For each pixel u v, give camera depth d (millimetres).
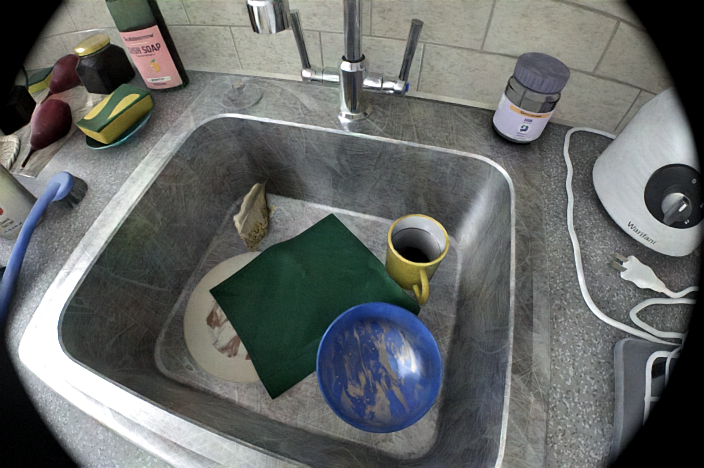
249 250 530
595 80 370
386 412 375
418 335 404
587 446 219
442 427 370
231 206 580
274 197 592
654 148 263
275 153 503
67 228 362
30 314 298
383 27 406
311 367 414
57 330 287
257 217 508
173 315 471
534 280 302
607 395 240
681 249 284
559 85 328
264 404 401
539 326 276
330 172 501
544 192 365
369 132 429
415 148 418
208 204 518
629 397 233
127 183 393
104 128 397
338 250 522
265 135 478
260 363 415
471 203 456
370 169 471
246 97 473
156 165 411
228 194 565
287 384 403
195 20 466
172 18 472
